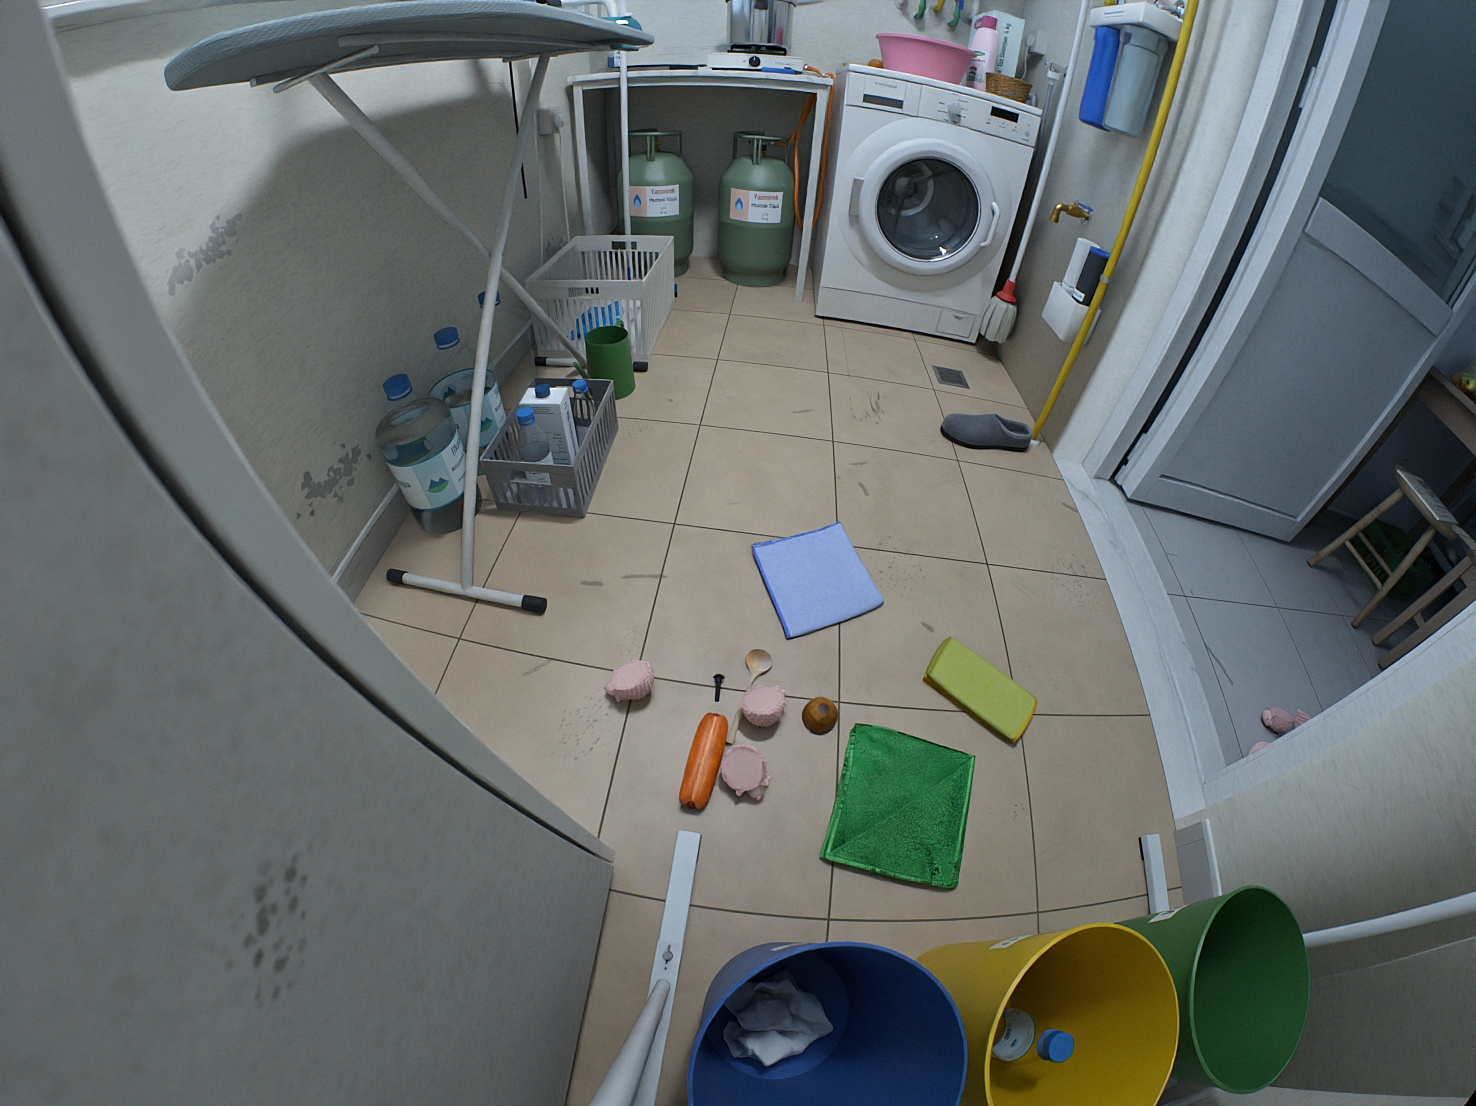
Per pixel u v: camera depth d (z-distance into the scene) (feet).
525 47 2.271
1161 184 2.196
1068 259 3.570
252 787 0.268
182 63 0.570
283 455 2.117
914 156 3.792
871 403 4.307
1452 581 1.536
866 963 1.264
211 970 0.184
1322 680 2.265
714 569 3.060
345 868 0.365
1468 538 1.418
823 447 3.862
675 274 6.145
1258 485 3.033
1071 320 3.276
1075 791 2.081
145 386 0.179
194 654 0.227
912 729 2.386
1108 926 0.942
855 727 2.372
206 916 0.197
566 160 4.689
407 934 0.453
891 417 4.178
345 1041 0.299
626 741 2.345
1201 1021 0.879
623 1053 0.655
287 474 2.165
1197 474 3.198
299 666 0.331
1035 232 4.126
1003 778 2.175
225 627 0.255
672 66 4.093
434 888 0.527
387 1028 0.372
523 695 2.478
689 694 2.523
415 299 2.980
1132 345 2.977
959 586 2.995
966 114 3.432
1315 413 2.350
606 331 4.120
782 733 2.388
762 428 3.998
